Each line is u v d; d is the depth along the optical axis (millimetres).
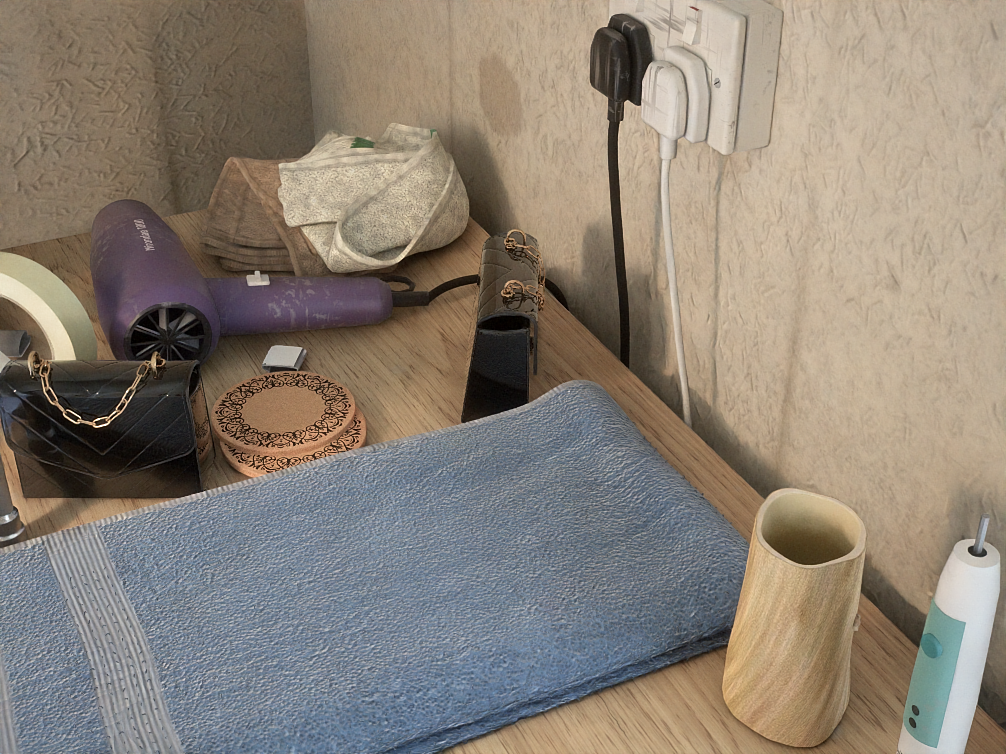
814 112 834
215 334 1030
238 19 1609
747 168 912
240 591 821
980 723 763
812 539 744
